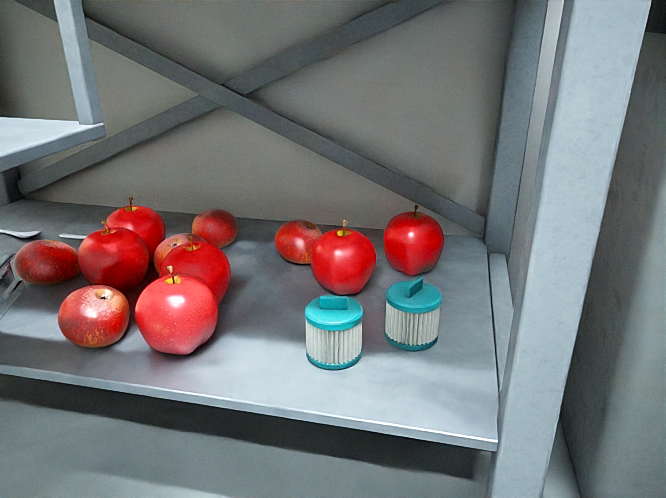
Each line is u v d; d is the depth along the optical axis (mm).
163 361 542
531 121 782
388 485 611
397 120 823
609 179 332
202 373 524
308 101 841
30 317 619
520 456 431
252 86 819
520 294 392
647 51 461
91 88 379
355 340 529
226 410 724
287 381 513
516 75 708
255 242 818
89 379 519
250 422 703
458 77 779
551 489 607
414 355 552
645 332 463
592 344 576
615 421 512
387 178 822
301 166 888
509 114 729
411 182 817
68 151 975
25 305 644
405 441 672
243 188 928
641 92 469
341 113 838
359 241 638
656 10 430
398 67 792
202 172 933
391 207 882
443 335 586
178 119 868
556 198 343
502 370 549
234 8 809
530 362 395
